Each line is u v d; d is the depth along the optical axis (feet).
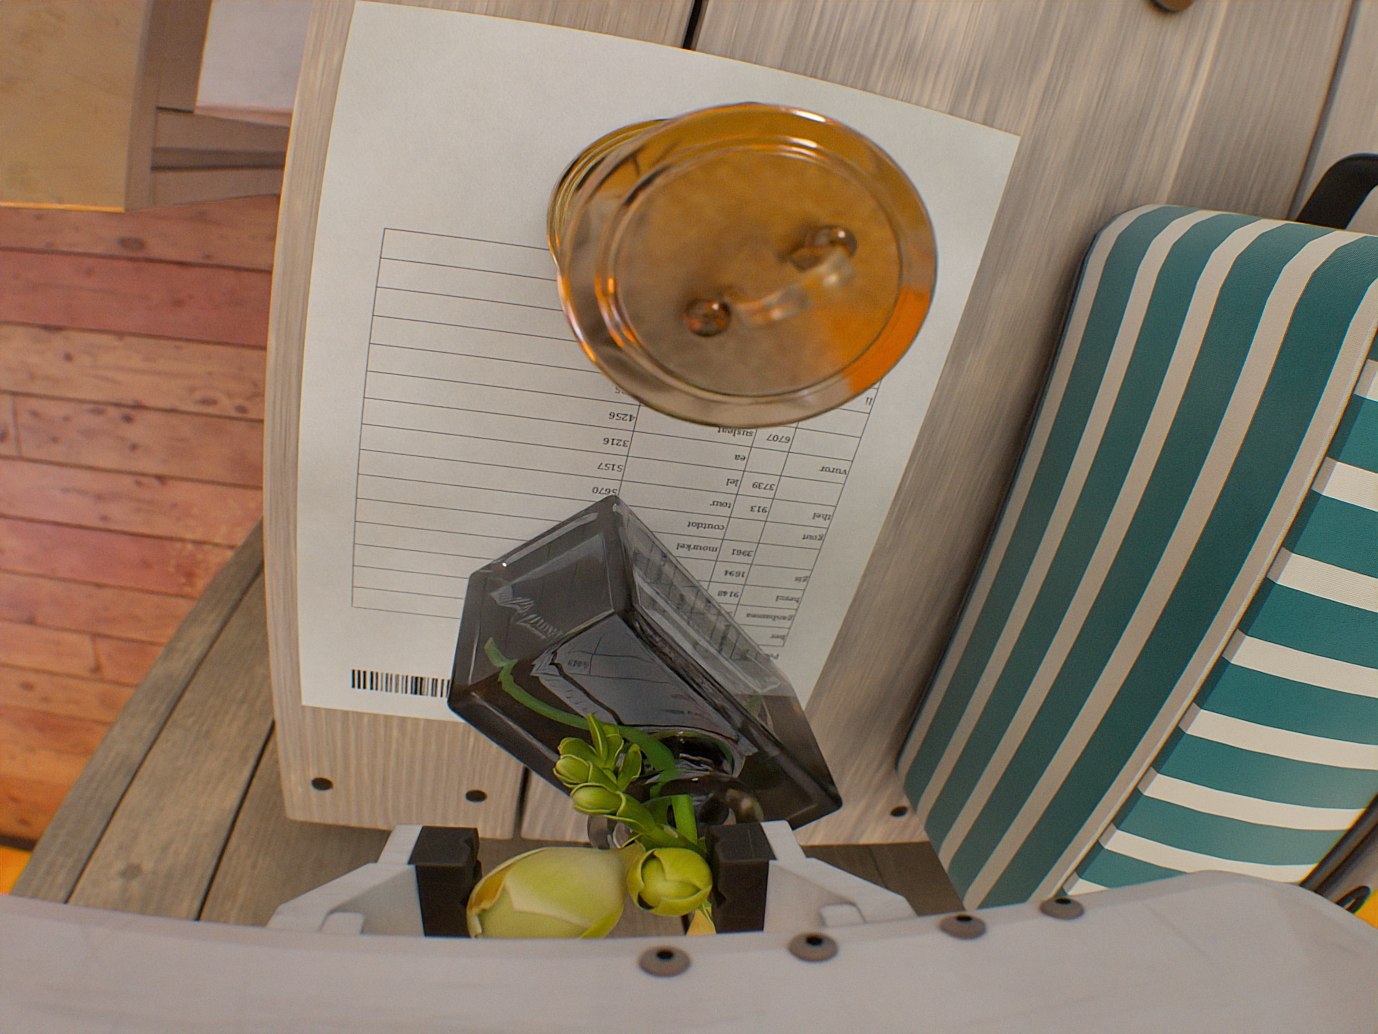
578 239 0.335
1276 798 0.502
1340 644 0.445
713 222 0.331
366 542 0.741
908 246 0.352
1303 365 0.432
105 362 3.177
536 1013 0.248
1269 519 0.456
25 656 3.841
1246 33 0.602
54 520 3.494
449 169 0.592
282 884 0.954
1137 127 0.642
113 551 3.624
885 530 0.817
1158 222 0.587
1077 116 0.632
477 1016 0.244
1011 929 0.299
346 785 0.894
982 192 0.656
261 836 1.022
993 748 0.741
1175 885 0.323
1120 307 0.612
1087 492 0.647
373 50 0.536
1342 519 0.420
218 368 3.284
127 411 3.303
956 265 0.687
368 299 0.633
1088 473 0.648
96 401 3.276
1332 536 0.426
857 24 0.576
